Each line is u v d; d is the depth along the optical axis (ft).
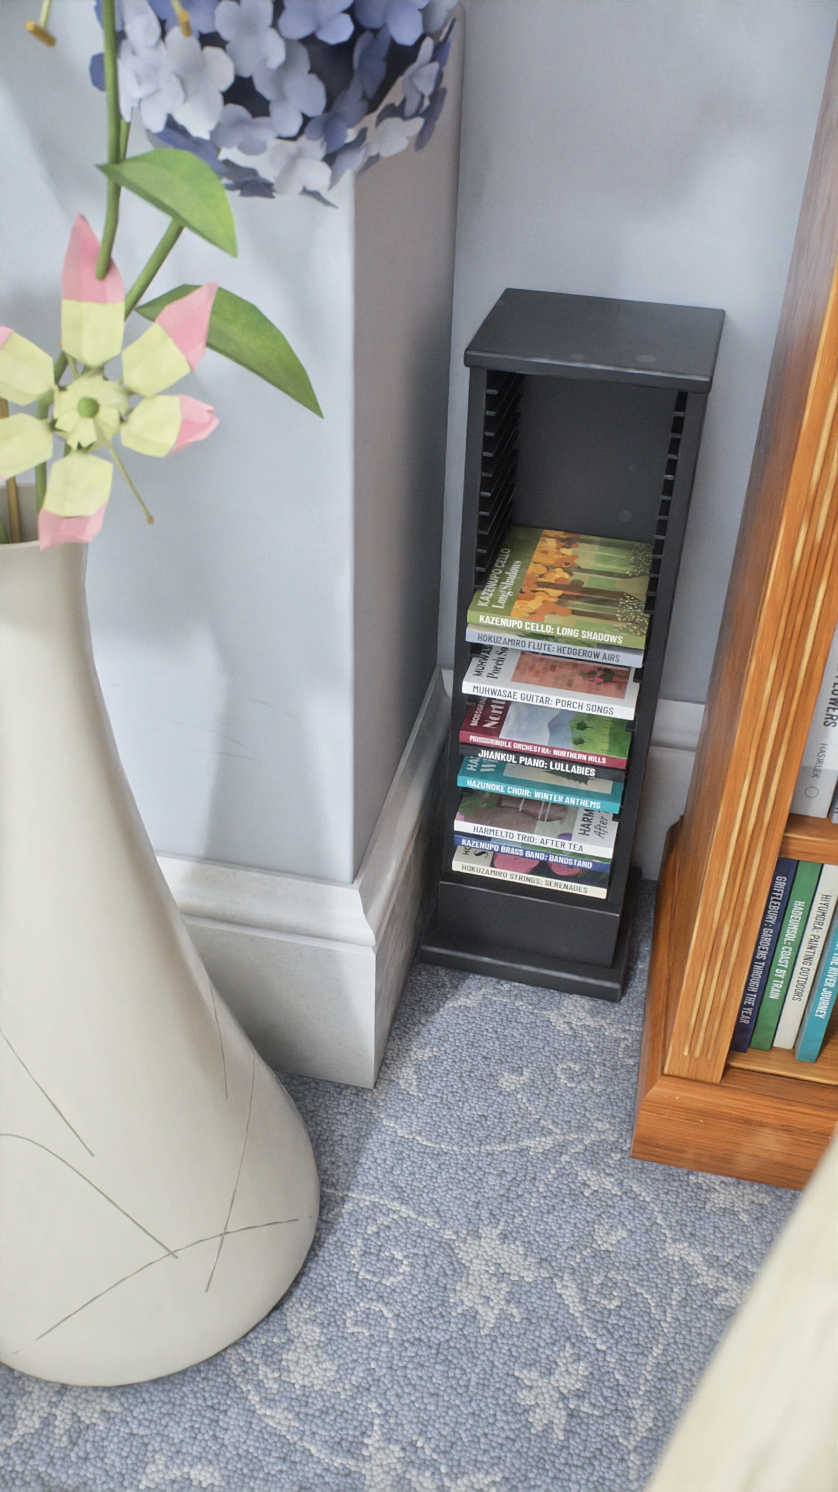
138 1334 2.617
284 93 1.312
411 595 3.227
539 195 3.007
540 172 2.978
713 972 2.824
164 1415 2.648
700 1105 3.030
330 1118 3.253
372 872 3.109
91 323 1.425
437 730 3.667
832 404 2.069
